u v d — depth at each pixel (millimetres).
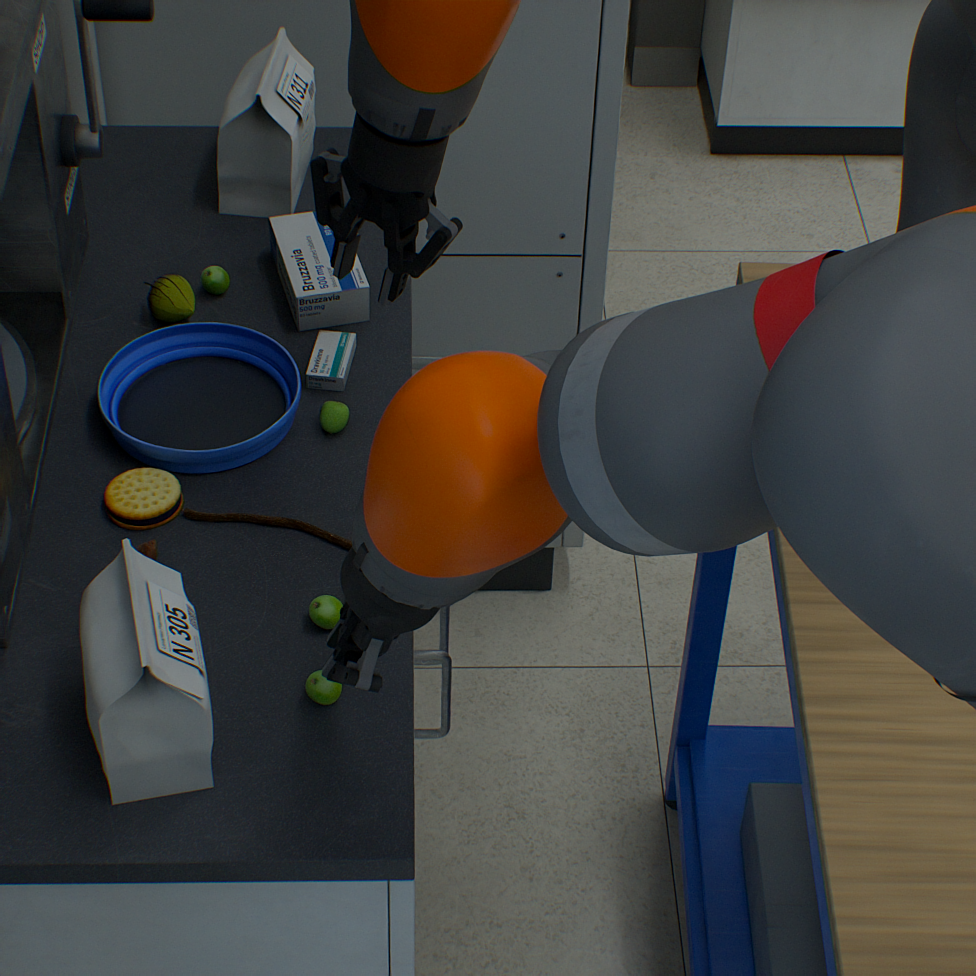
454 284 2479
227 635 1564
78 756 1470
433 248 1554
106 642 1408
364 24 1413
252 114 1921
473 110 2304
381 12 1388
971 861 1476
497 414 1140
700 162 3726
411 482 1161
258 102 1922
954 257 849
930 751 1553
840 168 3726
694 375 977
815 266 969
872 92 3626
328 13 2210
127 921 1457
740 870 2350
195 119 2300
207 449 1719
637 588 2898
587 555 2945
